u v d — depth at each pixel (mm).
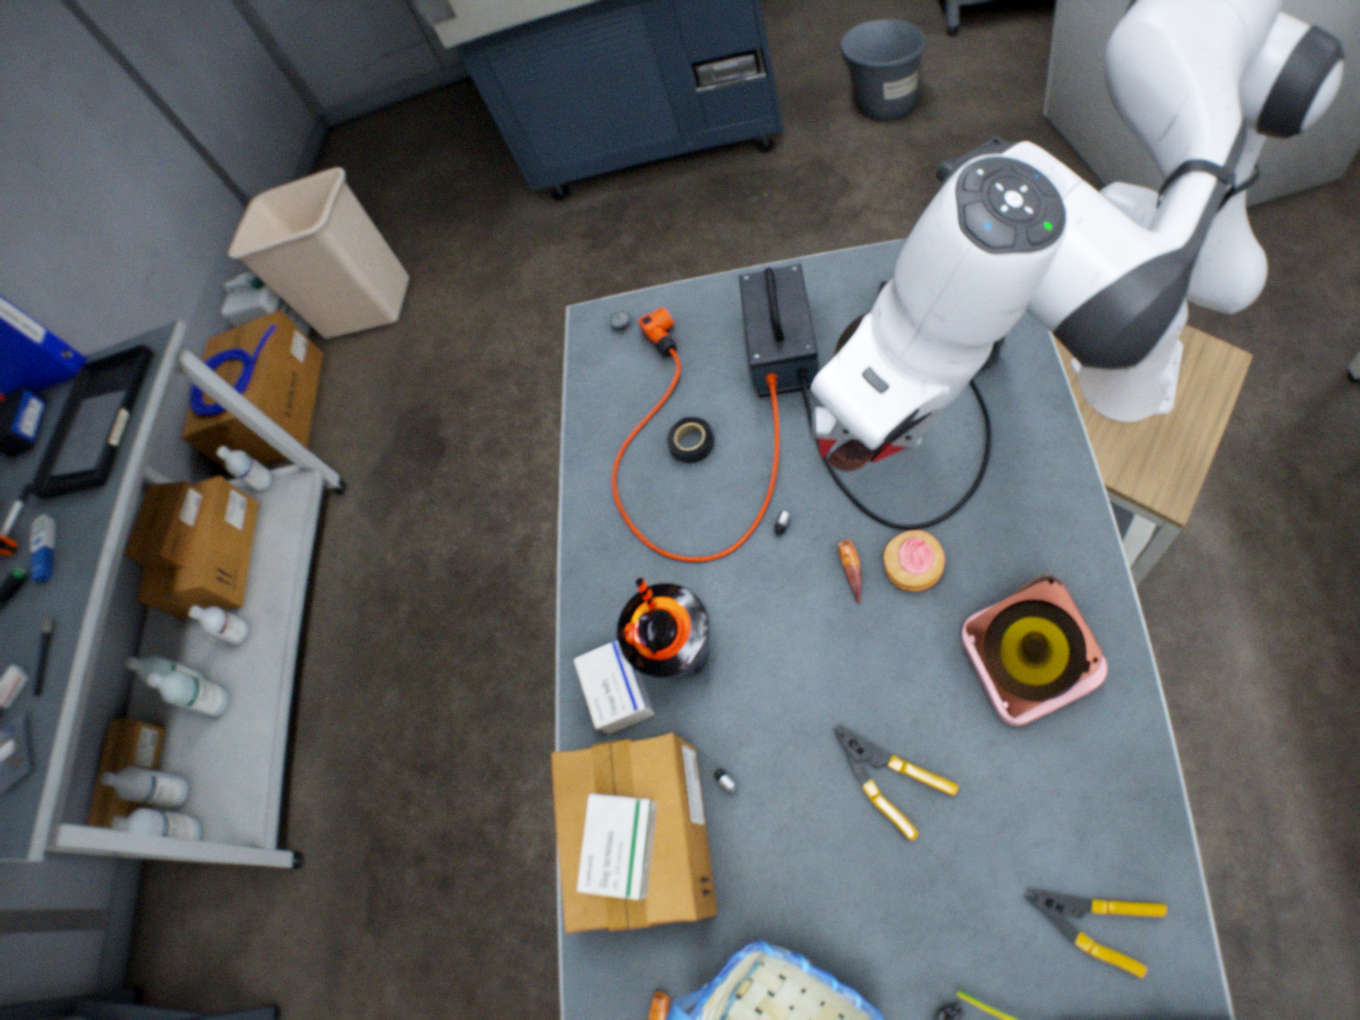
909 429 602
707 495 1059
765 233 2318
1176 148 505
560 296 2397
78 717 1227
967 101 2407
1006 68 2449
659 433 1122
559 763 826
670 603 861
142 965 1714
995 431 1002
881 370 517
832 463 708
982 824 796
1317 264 1836
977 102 2395
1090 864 748
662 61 2117
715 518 1041
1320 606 1471
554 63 2098
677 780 791
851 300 1151
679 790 786
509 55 2058
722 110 2288
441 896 1649
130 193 2151
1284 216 1929
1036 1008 696
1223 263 825
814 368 1055
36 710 1188
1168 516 1086
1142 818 754
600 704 915
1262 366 1750
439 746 1820
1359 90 1643
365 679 1950
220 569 1895
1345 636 1428
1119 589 871
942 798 819
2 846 1074
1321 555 1516
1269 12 495
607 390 1180
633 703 906
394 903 1663
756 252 2290
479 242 2622
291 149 3057
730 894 825
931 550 933
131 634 1997
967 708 857
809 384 1087
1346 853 1253
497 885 1636
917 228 445
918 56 2224
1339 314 1756
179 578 1837
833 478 1027
